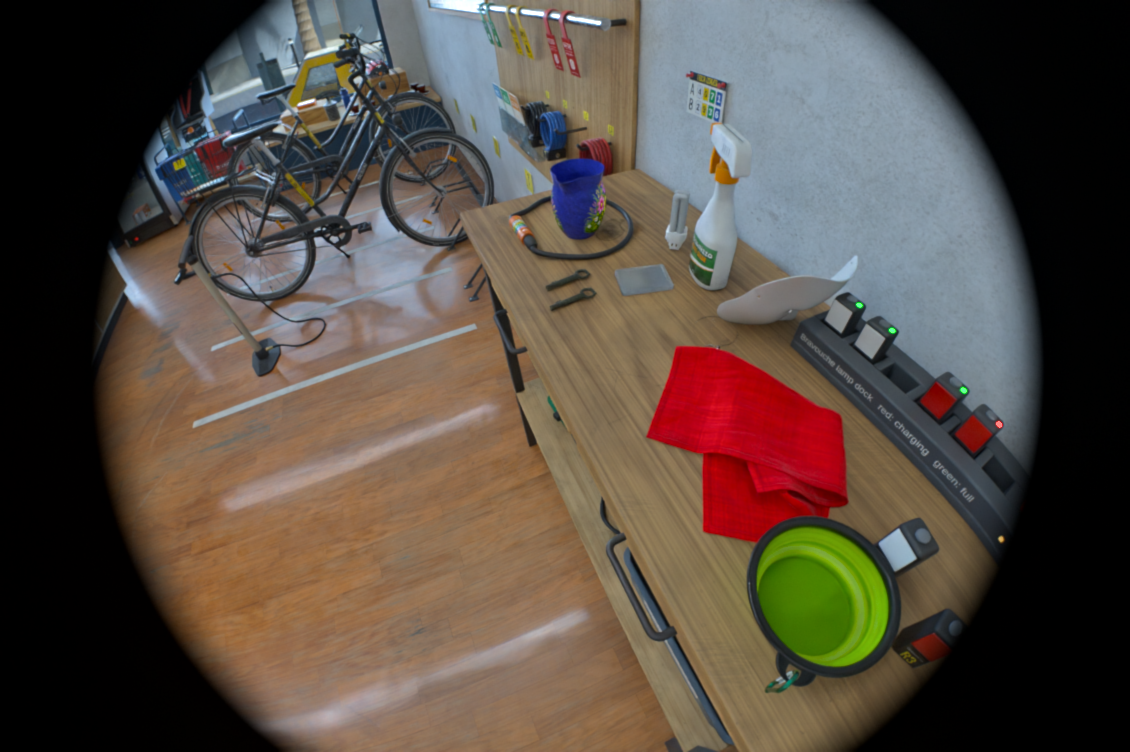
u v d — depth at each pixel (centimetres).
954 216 40.3
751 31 55.7
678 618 34.8
